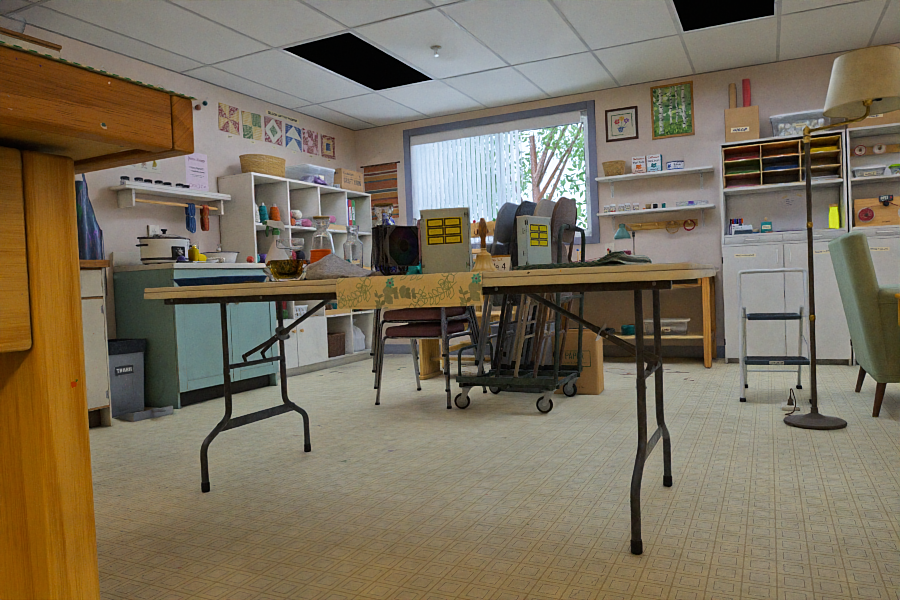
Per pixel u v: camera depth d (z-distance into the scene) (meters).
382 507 2.070
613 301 5.638
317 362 5.480
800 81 4.942
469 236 1.920
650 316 5.508
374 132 6.616
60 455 0.461
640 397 1.746
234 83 5.000
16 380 0.458
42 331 0.452
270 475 2.476
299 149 5.914
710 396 3.672
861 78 2.540
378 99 5.616
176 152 0.483
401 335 3.773
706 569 1.538
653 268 1.512
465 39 4.303
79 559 0.471
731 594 1.412
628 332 5.147
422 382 4.649
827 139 4.679
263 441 3.036
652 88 5.400
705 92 5.241
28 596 0.465
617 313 5.628
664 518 1.874
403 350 6.573
